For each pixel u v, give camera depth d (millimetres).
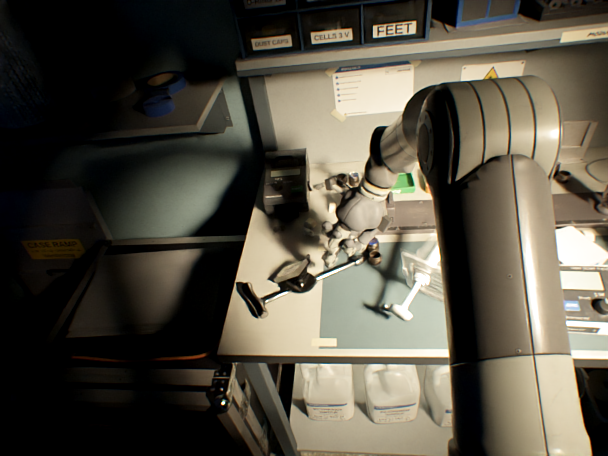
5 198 1540
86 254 1676
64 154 1412
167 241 1496
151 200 1529
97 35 1115
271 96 1157
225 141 1319
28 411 1158
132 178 1461
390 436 1390
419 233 1021
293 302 920
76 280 1780
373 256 985
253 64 848
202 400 1030
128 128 958
